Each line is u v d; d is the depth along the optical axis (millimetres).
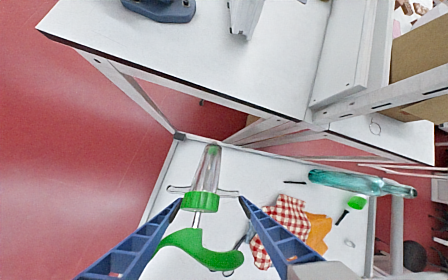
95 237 851
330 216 350
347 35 273
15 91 828
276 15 315
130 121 988
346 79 234
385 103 194
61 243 803
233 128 1219
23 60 857
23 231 764
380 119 383
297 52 320
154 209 238
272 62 294
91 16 203
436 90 154
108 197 895
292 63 311
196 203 87
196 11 256
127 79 288
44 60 888
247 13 224
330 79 271
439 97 267
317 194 347
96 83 956
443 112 308
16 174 784
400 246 355
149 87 1056
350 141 375
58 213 815
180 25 243
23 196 781
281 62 302
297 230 274
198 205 85
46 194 810
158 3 222
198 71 242
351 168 1595
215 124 1175
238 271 266
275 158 324
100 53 207
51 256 784
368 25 239
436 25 286
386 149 373
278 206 283
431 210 1967
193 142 272
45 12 922
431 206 1980
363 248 369
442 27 277
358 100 222
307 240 301
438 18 286
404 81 174
